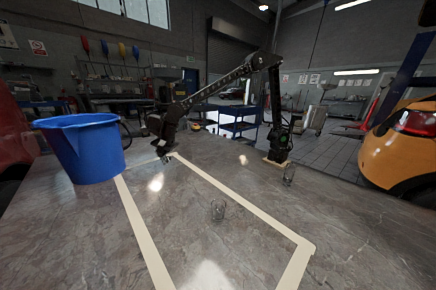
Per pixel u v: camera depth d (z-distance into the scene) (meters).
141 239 0.379
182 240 0.380
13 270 0.307
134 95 4.831
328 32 6.786
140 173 0.670
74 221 0.423
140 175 0.655
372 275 0.320
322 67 7.265
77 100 4.371
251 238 0.391
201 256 0.345
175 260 0.335
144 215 0.450
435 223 0.457
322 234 0.409
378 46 5.758
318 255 0.356
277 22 4.031
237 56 7.843
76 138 0.495
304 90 8.117
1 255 0.333
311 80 7.746
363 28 5.944
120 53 4.464
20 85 1.965
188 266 0.325
